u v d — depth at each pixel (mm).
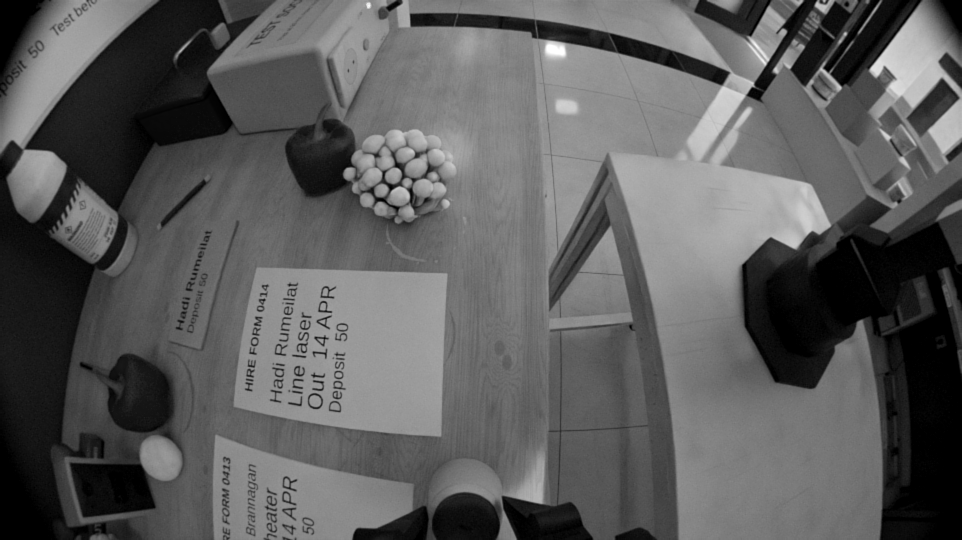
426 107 430
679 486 262
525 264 346
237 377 273
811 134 1677
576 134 1665
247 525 214
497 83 461
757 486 257
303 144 308
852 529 209
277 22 326
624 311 1299
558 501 1005
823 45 1295
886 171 1136
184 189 360
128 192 355
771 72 2040
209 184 365
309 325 302
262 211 352
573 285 1328
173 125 359
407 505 246
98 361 247
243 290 312
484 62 483
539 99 1760
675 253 364
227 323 296
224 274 317
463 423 283
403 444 271
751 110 2061
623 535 108
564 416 1130
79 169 241
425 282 328
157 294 297
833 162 1503
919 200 783
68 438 188
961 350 554
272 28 318
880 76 988
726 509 249
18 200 113
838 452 265
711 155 1731
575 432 1108
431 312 317
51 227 166
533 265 346
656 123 1782
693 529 242
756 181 435
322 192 366
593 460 1069
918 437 871
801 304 281
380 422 274
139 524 178
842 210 1470
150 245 322
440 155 303
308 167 308
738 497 253
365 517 237
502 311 325
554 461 1064
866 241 199
